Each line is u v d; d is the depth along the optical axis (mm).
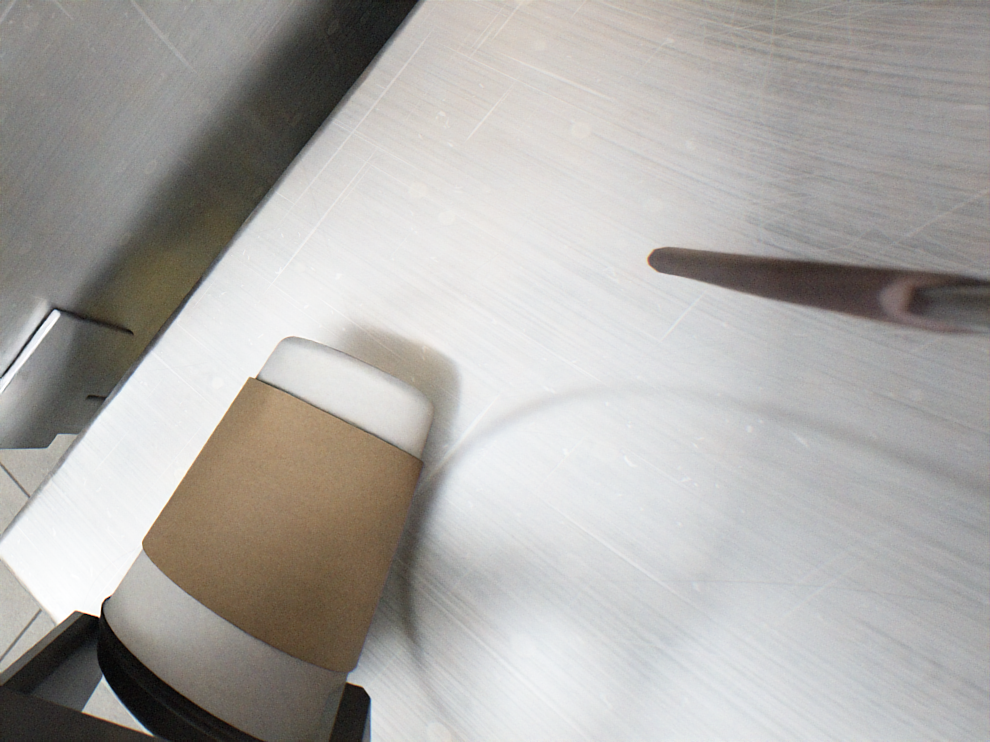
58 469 290
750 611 197
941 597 190
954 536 190
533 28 248
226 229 319
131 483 275
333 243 262
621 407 214
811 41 217
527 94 244
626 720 202
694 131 222
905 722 189
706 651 198
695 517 203
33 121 199
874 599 192
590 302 223
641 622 203
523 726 209
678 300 214
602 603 207
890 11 213
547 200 235
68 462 289
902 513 193
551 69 243
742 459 202
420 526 230
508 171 242
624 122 230
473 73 253
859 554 193
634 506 208
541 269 231
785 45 218
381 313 249
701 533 202
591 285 224
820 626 193
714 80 223
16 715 164
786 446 200
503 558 219
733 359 206
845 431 197
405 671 223
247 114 274
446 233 246
